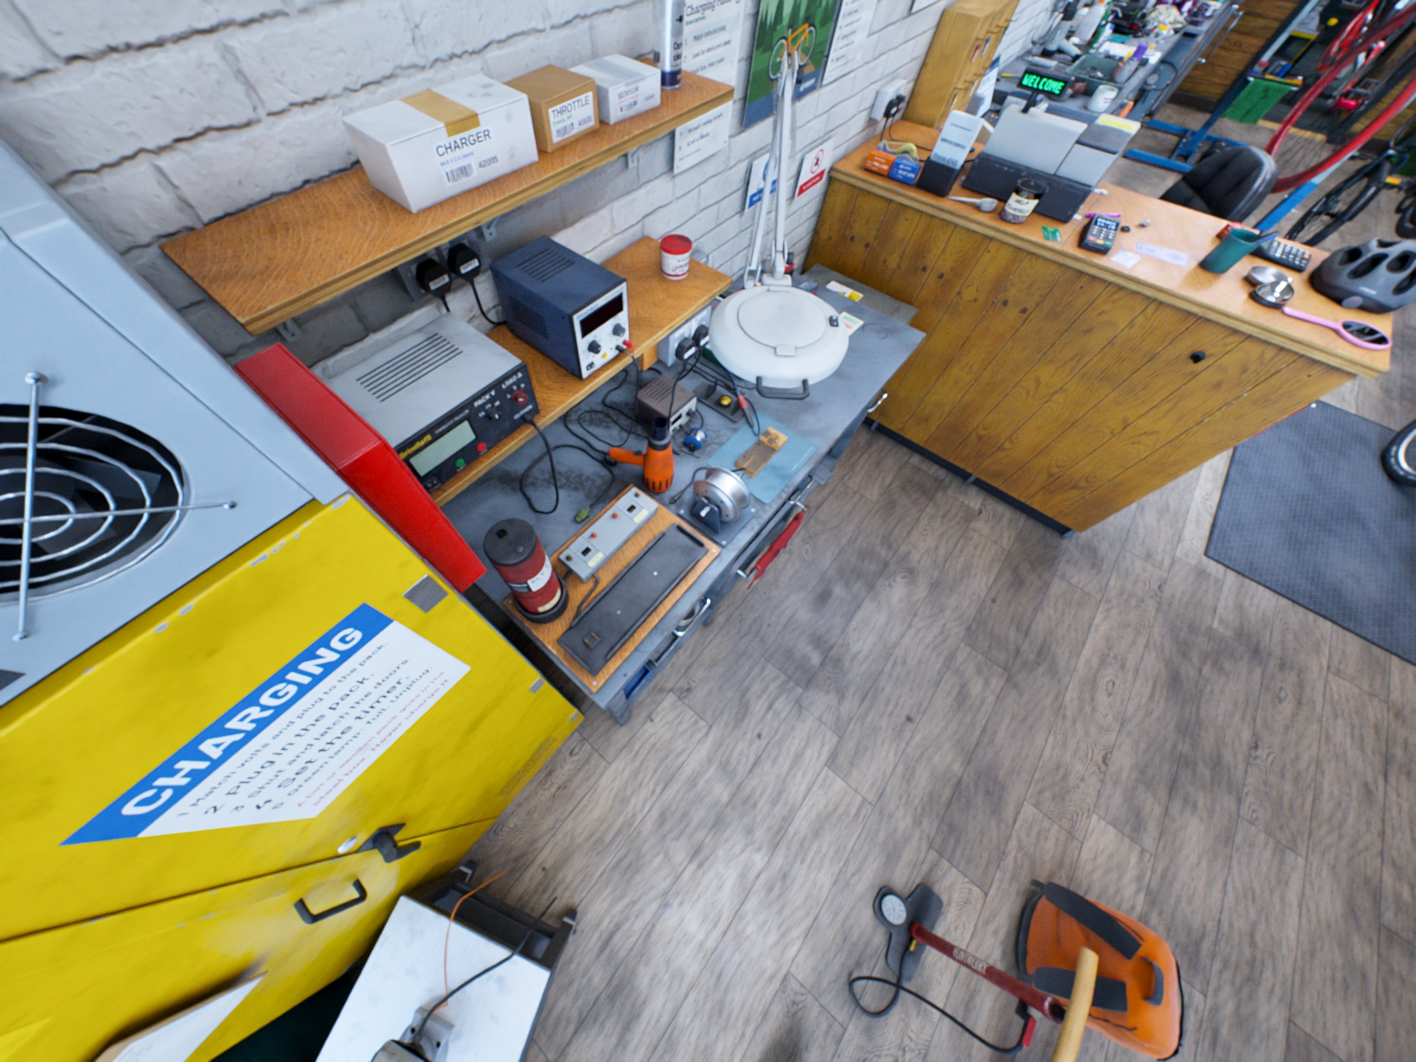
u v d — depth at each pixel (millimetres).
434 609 524
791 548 2095
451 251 770
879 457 2369
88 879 372
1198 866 1521
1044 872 1507
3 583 225
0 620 235
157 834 400
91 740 307
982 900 1468
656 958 1387
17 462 221
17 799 292
